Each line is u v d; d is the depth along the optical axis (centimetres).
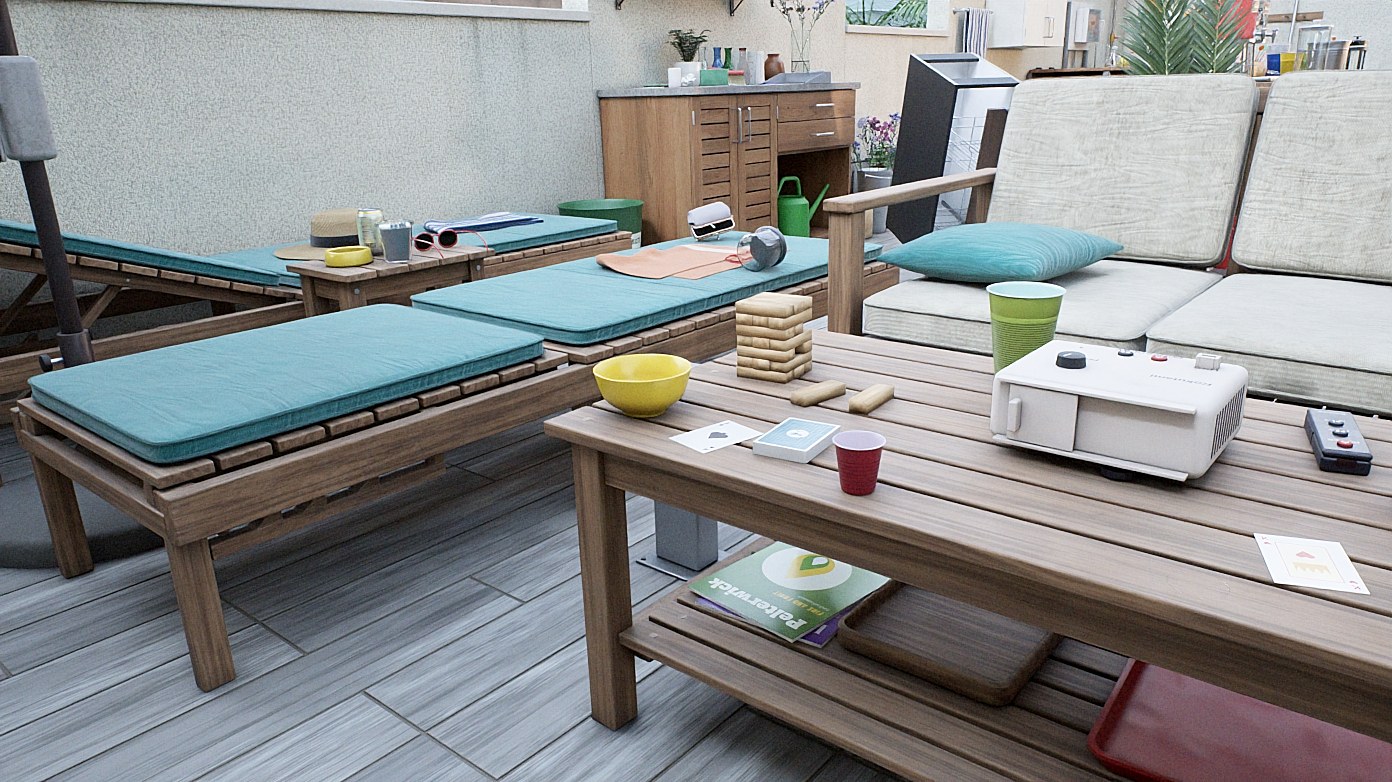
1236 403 95.0
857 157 529.5
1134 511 86.2
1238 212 206.1
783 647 116.7
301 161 300.9
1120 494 89.8
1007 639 115.9
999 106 405.1
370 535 181.8
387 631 149.0
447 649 143.6
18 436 162.7
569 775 116.5
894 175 450.6
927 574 87.6
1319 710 68.8
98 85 254.6
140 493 133.4
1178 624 71.3
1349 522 83.8
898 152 443.6
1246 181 204.8
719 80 385.0
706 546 163.4
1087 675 109.5
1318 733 98.2
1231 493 89.6
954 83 384.0
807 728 103.3
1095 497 89.7
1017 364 100.8
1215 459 92.3
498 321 194.7
